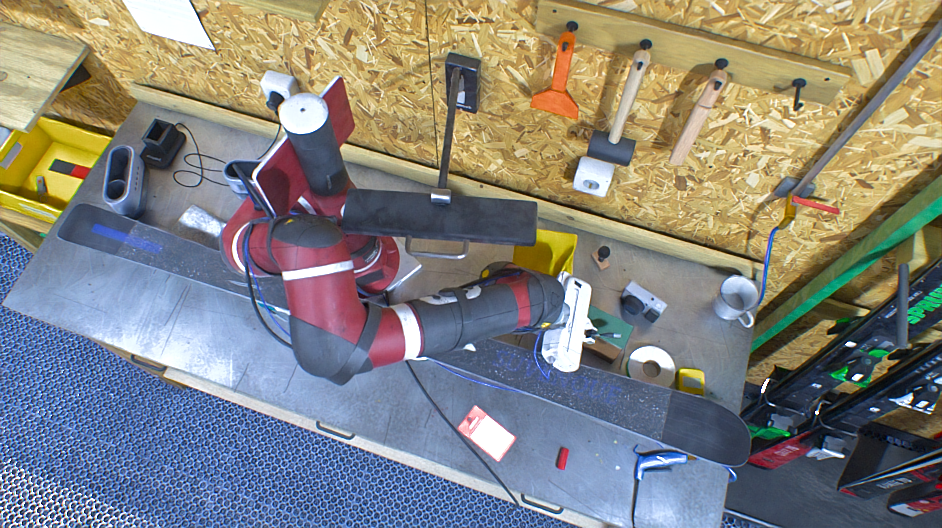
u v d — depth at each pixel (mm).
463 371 1534
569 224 1684
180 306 1609
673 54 1103
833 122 1144
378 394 1513
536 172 1601
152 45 1668
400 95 1505
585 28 1118
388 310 998
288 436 2359
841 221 1376
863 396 1625
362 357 939
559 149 1486
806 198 1349
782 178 1319
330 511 2251
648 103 1258
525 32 1201
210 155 1794
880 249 1292
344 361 933
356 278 1548
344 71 1494
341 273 932
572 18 1108
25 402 2418
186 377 2249
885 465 2259
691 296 1607
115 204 1624
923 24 925
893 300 1282
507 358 1402
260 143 1809
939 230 1219
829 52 1020
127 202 1640
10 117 1672
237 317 1595
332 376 949
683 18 1057
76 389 2437
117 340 1573
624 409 1350
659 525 1389
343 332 928
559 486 1424
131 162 1669
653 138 1344
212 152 1798
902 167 1182
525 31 1199
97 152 2250
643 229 1669
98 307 1610
